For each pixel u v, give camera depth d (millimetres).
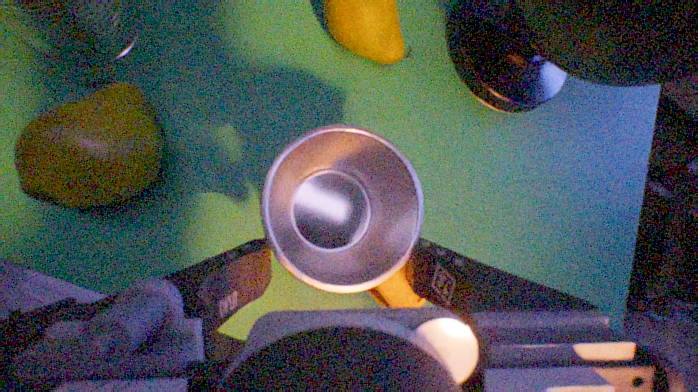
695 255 1584
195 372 68
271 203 144
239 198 212
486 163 280
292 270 126
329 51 249
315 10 250
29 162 137
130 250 189
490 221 273
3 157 177
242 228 210
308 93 239
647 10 147
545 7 176
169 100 208
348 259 174
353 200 183
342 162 182
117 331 61
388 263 147
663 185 1443
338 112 244
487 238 269
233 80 223
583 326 79
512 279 104
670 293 1221
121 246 188
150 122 169
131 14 195
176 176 203
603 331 77
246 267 129
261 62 231
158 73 208
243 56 227
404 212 162
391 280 159
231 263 120
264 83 229
